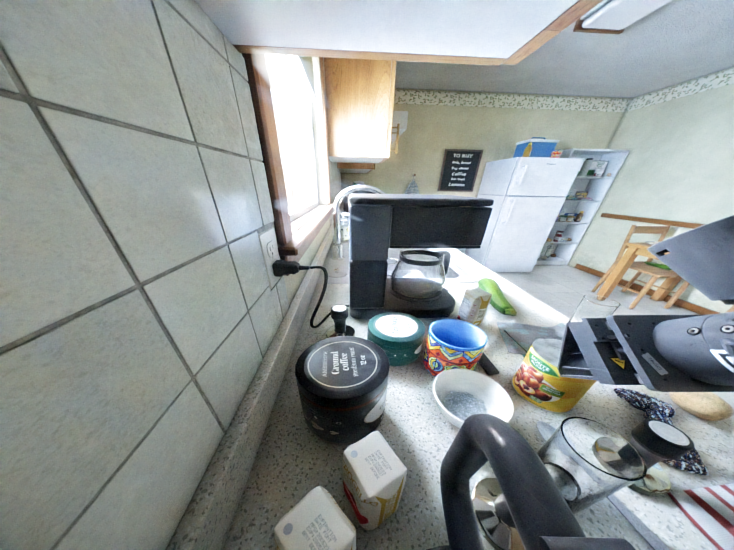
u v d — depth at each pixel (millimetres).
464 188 2947
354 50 257
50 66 97
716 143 1961
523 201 2442
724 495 233
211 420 206
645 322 199
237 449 220
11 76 87
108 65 120
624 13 1241
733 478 250
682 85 2159
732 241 136
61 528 100
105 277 118
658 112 2330
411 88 2394
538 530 91
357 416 244
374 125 1146
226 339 232
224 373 227
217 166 218
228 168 237
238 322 258
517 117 2588
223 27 222
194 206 185
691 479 248
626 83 2198
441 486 192
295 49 257
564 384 292
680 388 172
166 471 156
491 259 2795
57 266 99
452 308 539
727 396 1235
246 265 276
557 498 99
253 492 232
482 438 129
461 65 1925
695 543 203
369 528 200
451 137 2657
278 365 343
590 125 2666
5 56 85
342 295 649
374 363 267
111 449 121
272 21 213
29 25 91
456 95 2455
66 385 102
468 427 146
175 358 164
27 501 89
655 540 202
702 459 267
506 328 506
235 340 249
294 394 341
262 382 290
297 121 868
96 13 115
